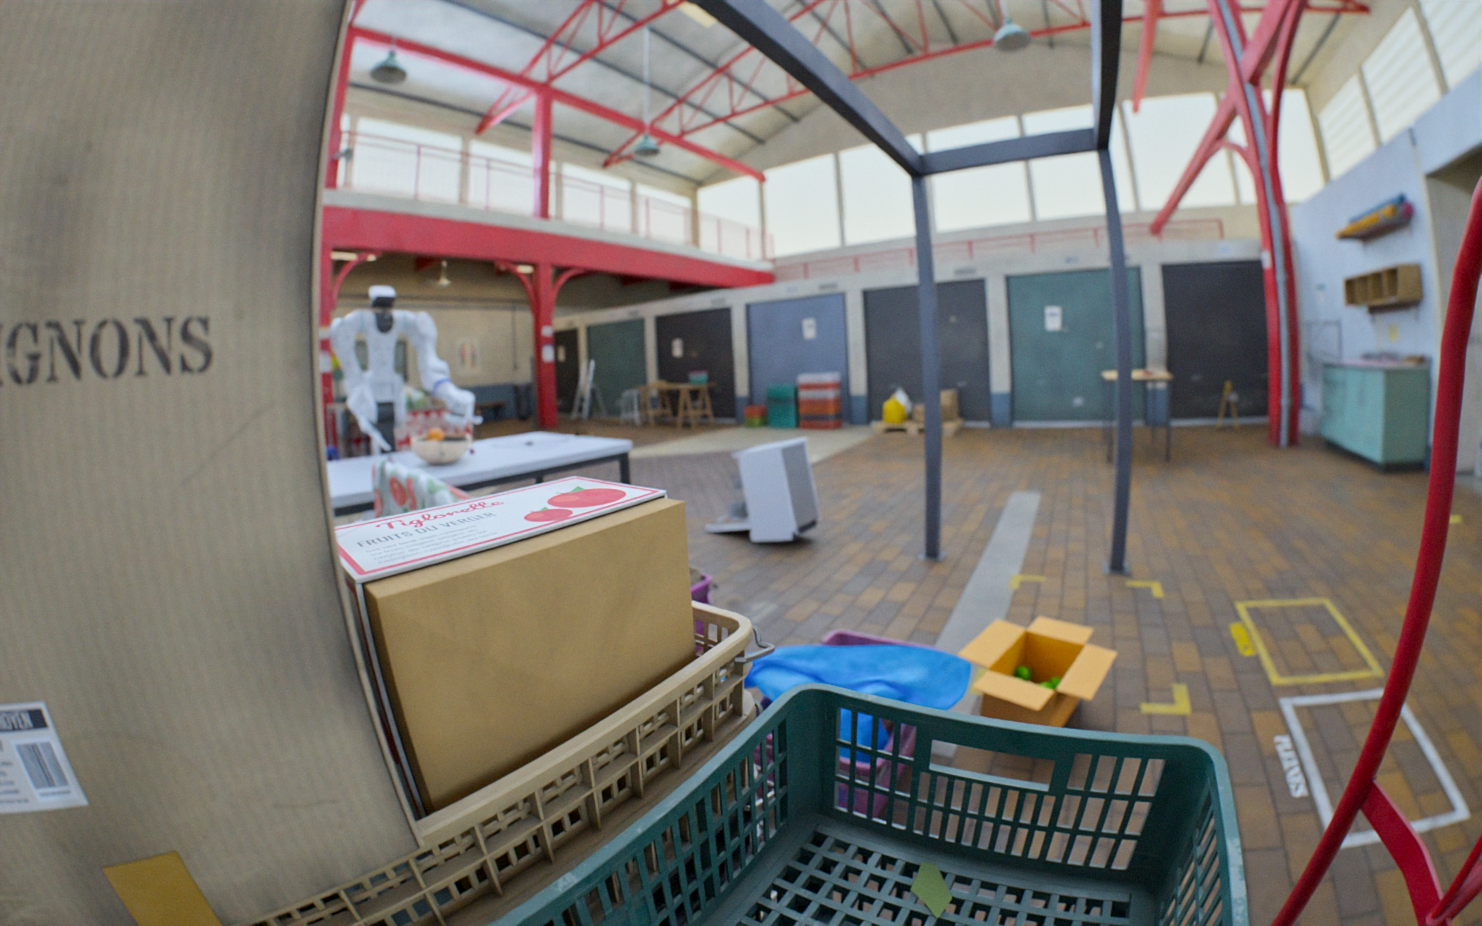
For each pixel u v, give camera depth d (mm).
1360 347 3224
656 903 373
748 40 1508
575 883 239
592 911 321
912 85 15202
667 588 486
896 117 15610
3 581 62
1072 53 12213
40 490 86
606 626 422
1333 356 3758
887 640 1602
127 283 124
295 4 172
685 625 504
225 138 156
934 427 2871
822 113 17098
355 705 196
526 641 357
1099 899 271
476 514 448
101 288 113
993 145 2589
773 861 404
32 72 66
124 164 117
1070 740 327
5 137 61
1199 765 254
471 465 1881
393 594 278
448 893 275
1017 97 13355
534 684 358
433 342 2539
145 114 121
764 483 3380
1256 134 3787
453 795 286
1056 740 334
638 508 489
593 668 406
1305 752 738
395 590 283
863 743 1154
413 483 1131
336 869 161
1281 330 3837
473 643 321
